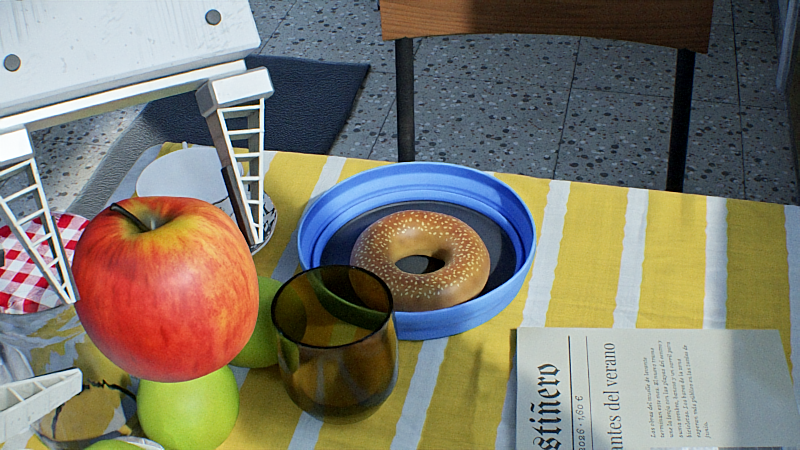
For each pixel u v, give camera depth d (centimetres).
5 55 33.1
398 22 117.7
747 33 255.2
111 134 232.8
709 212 81.6
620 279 76.2
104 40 34.9
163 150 92.7
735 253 77.7
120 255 34.9
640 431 63.8
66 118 36.3
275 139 225.6
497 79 241.8
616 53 249.1
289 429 66.6
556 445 63.4
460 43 256.4
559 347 70.1
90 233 36.2
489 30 118.9
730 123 222.9
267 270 79.0
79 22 34.5
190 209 37.0
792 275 75.3
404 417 66.9
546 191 84.9
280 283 69.5
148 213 37.4
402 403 67.8
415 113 231.9
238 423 67.2
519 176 86.8
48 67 33.8
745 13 263.9
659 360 68.5
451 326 71.4
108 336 35.6
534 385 67.5
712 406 64.9
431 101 235.5
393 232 76.2
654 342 69.9
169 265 34.7
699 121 224.0
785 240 78.5
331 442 65.6
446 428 66.0
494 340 72.0
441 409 67.3
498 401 67.6
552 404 66.1
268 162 90.2
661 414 64.7
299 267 79.2
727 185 205.2
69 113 35.6
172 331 34.9
